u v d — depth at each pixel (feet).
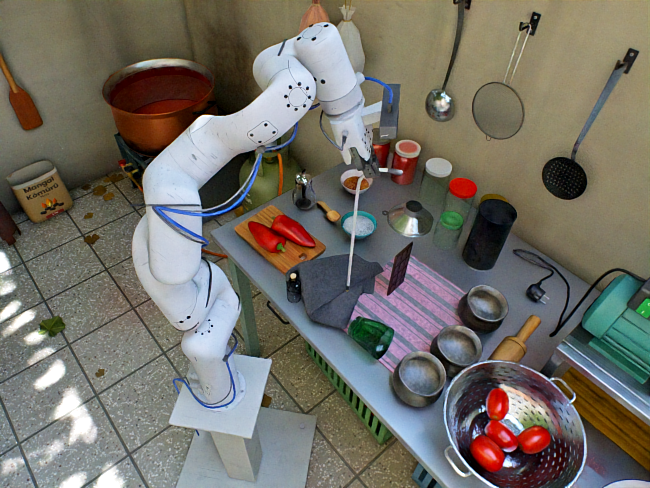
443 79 4.764
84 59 7.803
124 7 7.740
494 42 4.149
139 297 7.341
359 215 4.917
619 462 3.424
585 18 3.501
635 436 3.542
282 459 5.734
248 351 6.564
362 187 5.256
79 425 6.003
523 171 4.551
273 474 5.618
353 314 4.219
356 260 4.559
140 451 5.806
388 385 3.788
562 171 4.146
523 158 4.483
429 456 3.429
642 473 3.376
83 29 7.532
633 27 3.294
